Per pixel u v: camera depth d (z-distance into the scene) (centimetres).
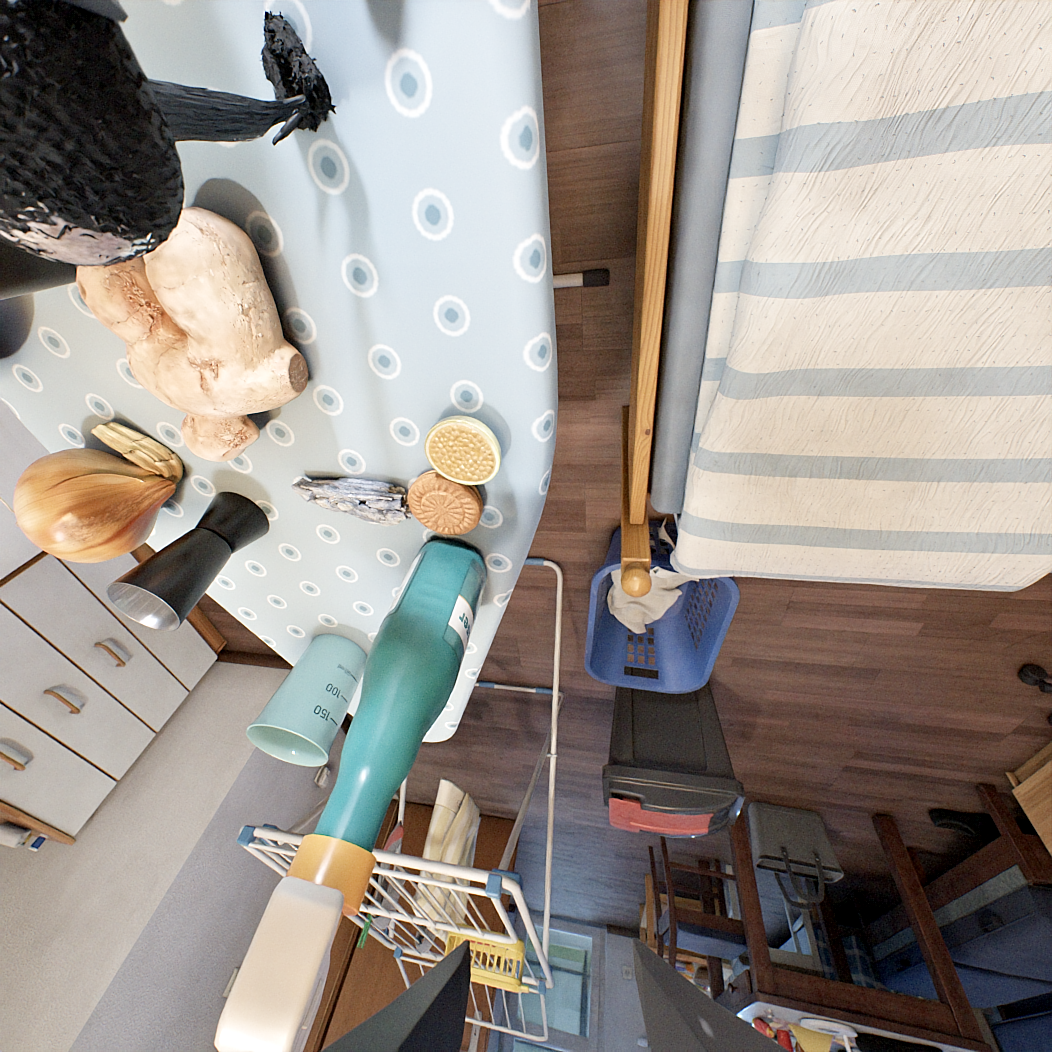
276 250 20.6
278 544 33.5
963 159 38.9
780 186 42.2
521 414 23.5
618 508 134.5
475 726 236.1
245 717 203.6
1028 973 188.9
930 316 46.2
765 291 47.3
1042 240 41.1
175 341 21.1
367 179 18.3
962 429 52.3
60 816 158.8
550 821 138.5
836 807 220.2
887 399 51.7
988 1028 248.2
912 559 63.7
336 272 20.7
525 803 107.1
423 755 270.9
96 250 9.9
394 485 28.0
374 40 15.7
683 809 136.6
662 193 46.1
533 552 151.8
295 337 23.1
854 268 44.8
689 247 54.9
